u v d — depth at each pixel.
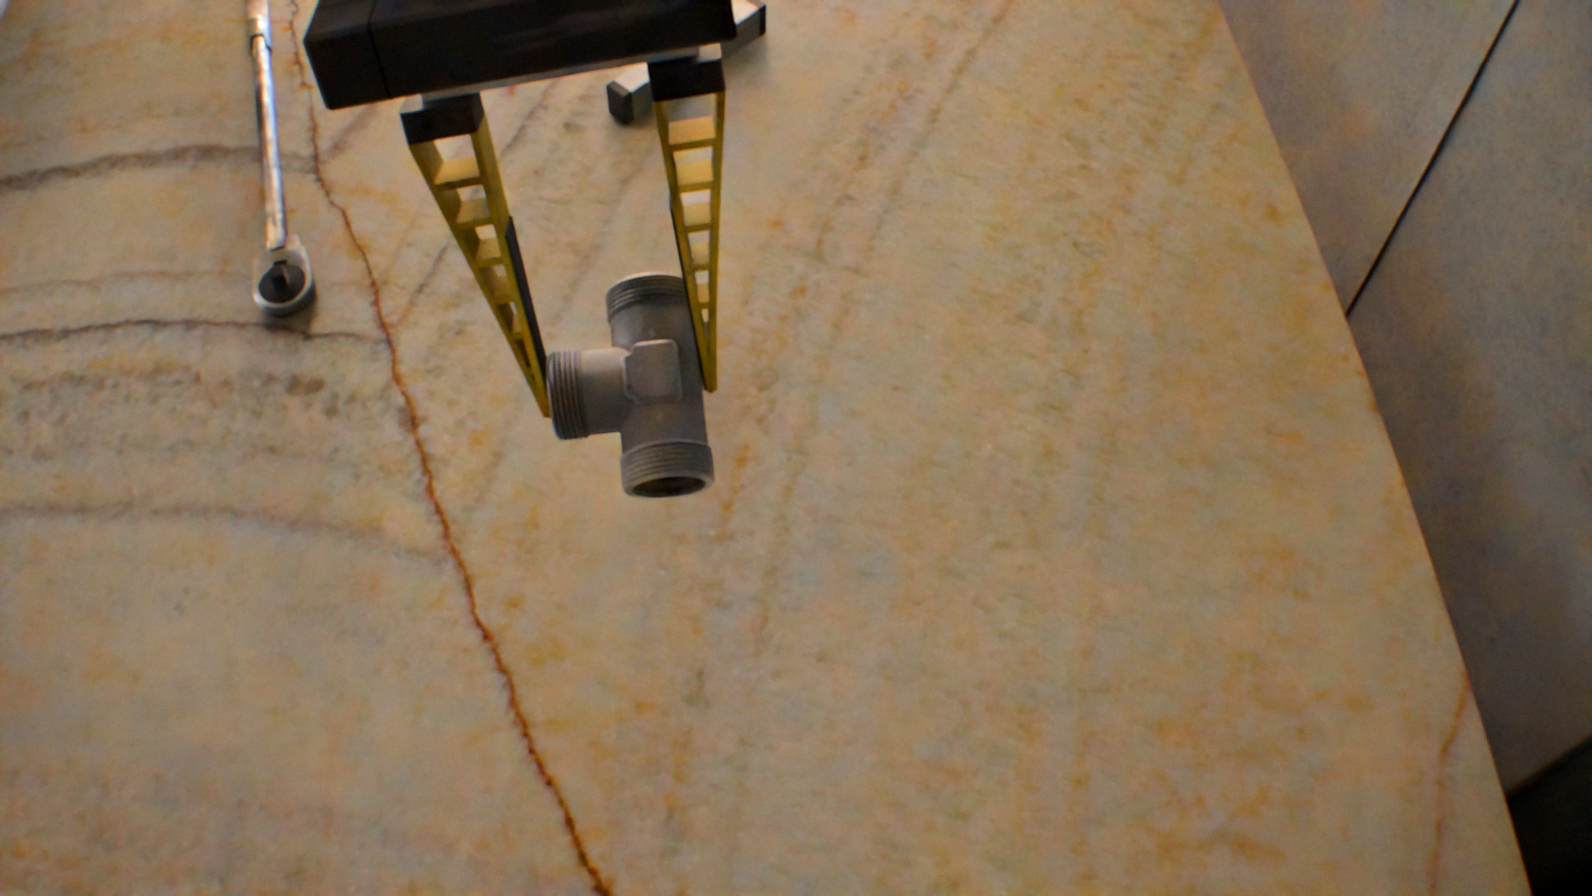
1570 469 0.797
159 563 0.778
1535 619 0.843
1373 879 0.693
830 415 0.851
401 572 0.781
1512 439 0.862
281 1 1.063
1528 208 0.820
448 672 0.748
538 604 0.773
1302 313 0.909
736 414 0.849
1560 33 0.762
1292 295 0.918
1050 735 0.738
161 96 1.000
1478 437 0.905
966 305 0.902
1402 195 0.978
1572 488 0.795
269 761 0.714
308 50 0.365
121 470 0.812
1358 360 0.888
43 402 0.839
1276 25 1.173
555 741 0.728
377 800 0.705
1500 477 0.879
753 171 0.964
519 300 0.488
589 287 0.901
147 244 0.915
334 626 0.760
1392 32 0.970
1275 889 0.691
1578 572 0.793
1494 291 0.870
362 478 0.815
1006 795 0.719
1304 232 0.951
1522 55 0.806
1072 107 1.012
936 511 0.815
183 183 0.948
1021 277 0.917
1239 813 0.714
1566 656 0.808
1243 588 0.791
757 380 0.864
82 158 0.962
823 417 0.850
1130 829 0.709
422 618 0.765
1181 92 1.027
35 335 0.869
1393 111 0.984
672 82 0.445
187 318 0.879
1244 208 0.961
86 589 0.766
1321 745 0.737
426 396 0.850
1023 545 0.804
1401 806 0.717
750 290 0.904
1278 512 0.821
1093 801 0.718
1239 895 0.689
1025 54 1.044
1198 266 0.929
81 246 0.913
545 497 0.812
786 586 0.785
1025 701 0.749
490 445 0.831
